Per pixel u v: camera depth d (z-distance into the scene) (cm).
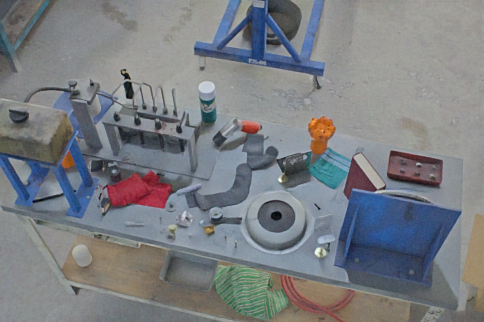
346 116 335.6
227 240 193.0
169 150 214.6
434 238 176.6
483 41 373.1
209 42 373.7
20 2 366.5
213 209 196.7
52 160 173.3
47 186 206.3
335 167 209.8
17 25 355.5
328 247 187.4
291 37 371.4
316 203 201.3
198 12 391.5
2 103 175.6
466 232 289.4
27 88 350.7
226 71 358.0
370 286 182.7
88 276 255.3
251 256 189.4
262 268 190.3
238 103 342.1
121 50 369.9
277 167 210.6
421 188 204.7
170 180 207.6
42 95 347.2
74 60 364.9
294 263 187.8
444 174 208.2
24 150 172.4
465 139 324.9
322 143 207.9
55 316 264.8
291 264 187.5
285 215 194.3
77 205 196.9
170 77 355.3
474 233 263.9
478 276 251.5
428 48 369.3
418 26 381.9
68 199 192.6
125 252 262.2
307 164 206.6
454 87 348.8
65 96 232.1
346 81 352.3
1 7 365.4
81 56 367.0
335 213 198.9
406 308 245.3
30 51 370.2
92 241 265.7
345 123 332.4
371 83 351.1
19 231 291.6
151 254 261.6
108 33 379.7
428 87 348.9
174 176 208.6
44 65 362.4
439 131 328.5
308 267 186.9
